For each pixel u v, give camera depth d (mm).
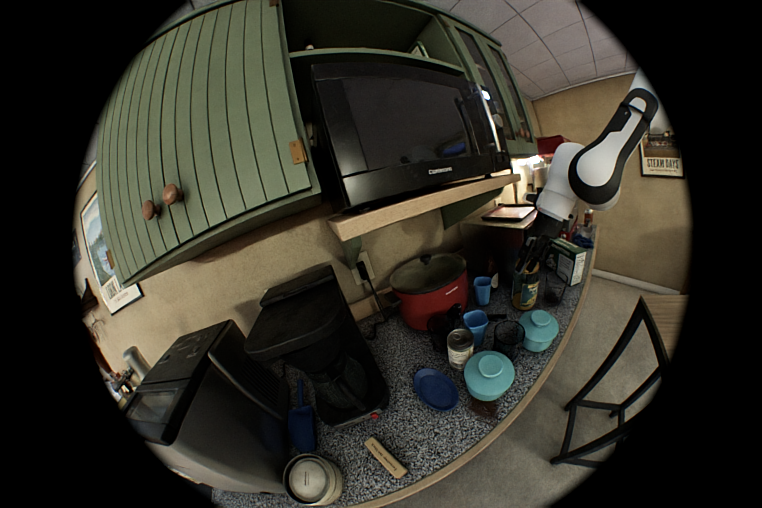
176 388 86
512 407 197
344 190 242
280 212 349
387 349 492
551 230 272
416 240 750
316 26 270
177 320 372
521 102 493
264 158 224
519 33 320
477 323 422
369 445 195
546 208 272
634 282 559
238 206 220
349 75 199
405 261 745
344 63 190
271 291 360
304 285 348
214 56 117
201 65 110
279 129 223
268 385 293
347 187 234
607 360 226
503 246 552
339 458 182
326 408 284
